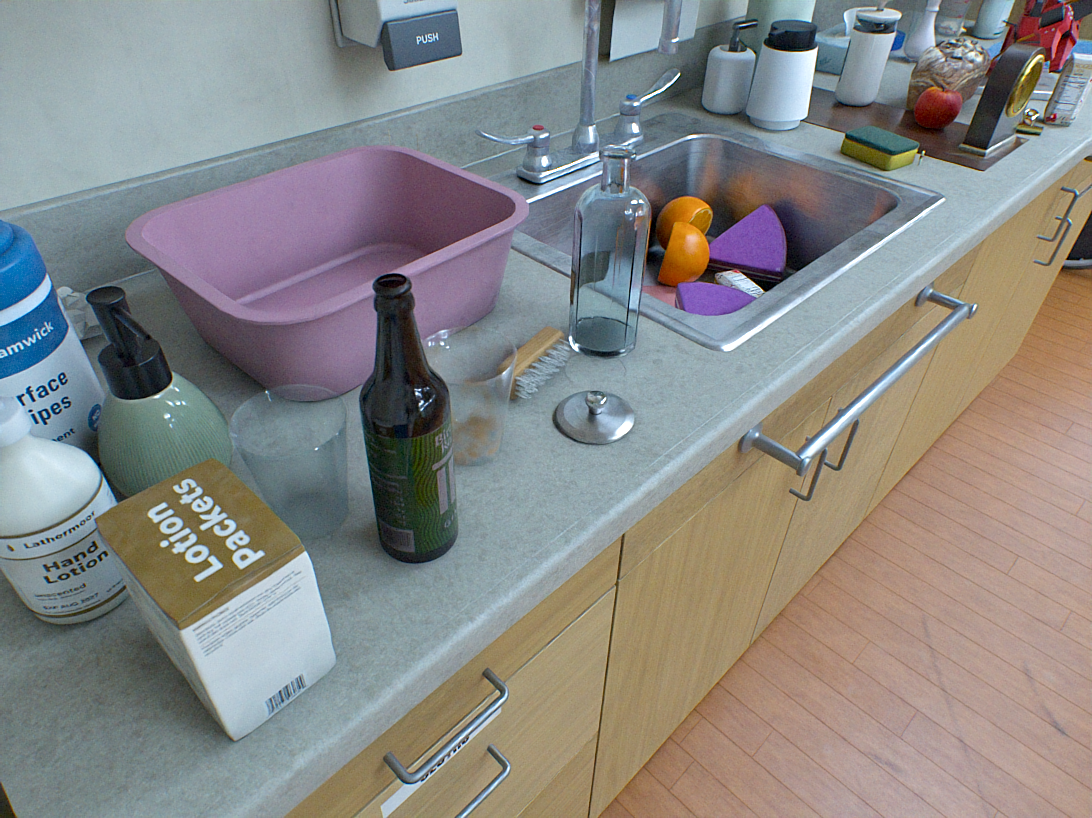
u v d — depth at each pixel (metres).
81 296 0.756
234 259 0.796
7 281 0.499
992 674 1.496
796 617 1.584
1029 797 1.318
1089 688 1.481
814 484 1.057
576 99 1.238
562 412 0.678
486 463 0.634
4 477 0.440
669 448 0.654
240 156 0.883
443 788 0.697
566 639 0.746
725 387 0.723
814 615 1.590
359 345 0.673
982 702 1.450
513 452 0.645
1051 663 1.520
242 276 0.809
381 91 0.995
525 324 0.801
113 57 0.765
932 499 1.861
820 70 1.552
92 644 0.496
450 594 0.530
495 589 0.534
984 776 1.342
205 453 0.568
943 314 1.278
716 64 1.288
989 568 1.700
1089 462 1.980
